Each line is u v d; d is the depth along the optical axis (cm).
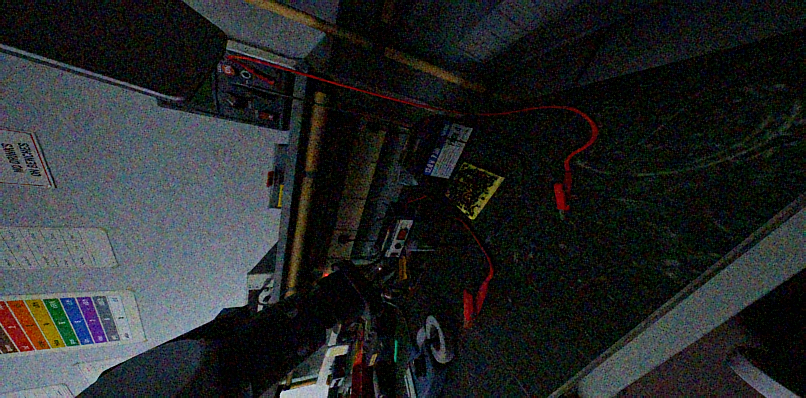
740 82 9.3
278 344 16.6
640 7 25.1
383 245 48.3
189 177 50.5
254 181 55.3
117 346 67.5
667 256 10.0
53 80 37.1
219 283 67.3
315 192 51.4
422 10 48.0
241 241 62.5
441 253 31.7
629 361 39.5
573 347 12.8
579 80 65.4
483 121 29.5
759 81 8.8
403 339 37.4
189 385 12.2
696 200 9.6
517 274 17.9
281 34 43.0
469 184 27.6
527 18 33.0
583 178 14.6
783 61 8.4
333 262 64.3
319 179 52.4
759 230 8.0
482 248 22.4
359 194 56.4
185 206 53.3
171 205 52.3
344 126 55.3
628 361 39.6
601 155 13.9
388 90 54.2
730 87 9.5
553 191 16.6
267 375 15.4
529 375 14.8
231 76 23.2
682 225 9.8
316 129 29.9
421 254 37.6
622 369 40.1
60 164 42.6
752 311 37.2
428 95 57.8
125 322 64.0
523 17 33.0
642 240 11.0
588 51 65.9
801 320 33.3
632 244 11.3
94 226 49.6
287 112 27.2
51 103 38.3
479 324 20.7
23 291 51.9
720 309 31.8
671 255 9.9
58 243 49.0
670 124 11.1
